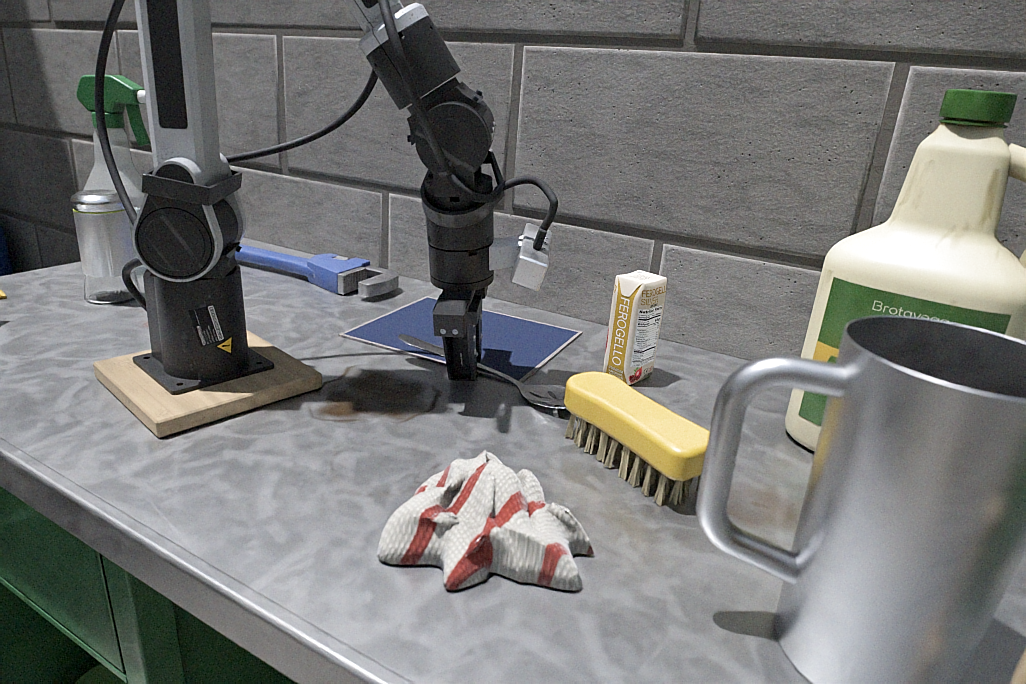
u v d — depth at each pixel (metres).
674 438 0.444
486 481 0.381
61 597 0.544
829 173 0.638
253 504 0.424
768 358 0.297
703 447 0.439
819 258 0.665
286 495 0.436
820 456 0.310
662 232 0.740
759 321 0.713
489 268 0.571
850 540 0.290
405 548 0.379
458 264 0.553
